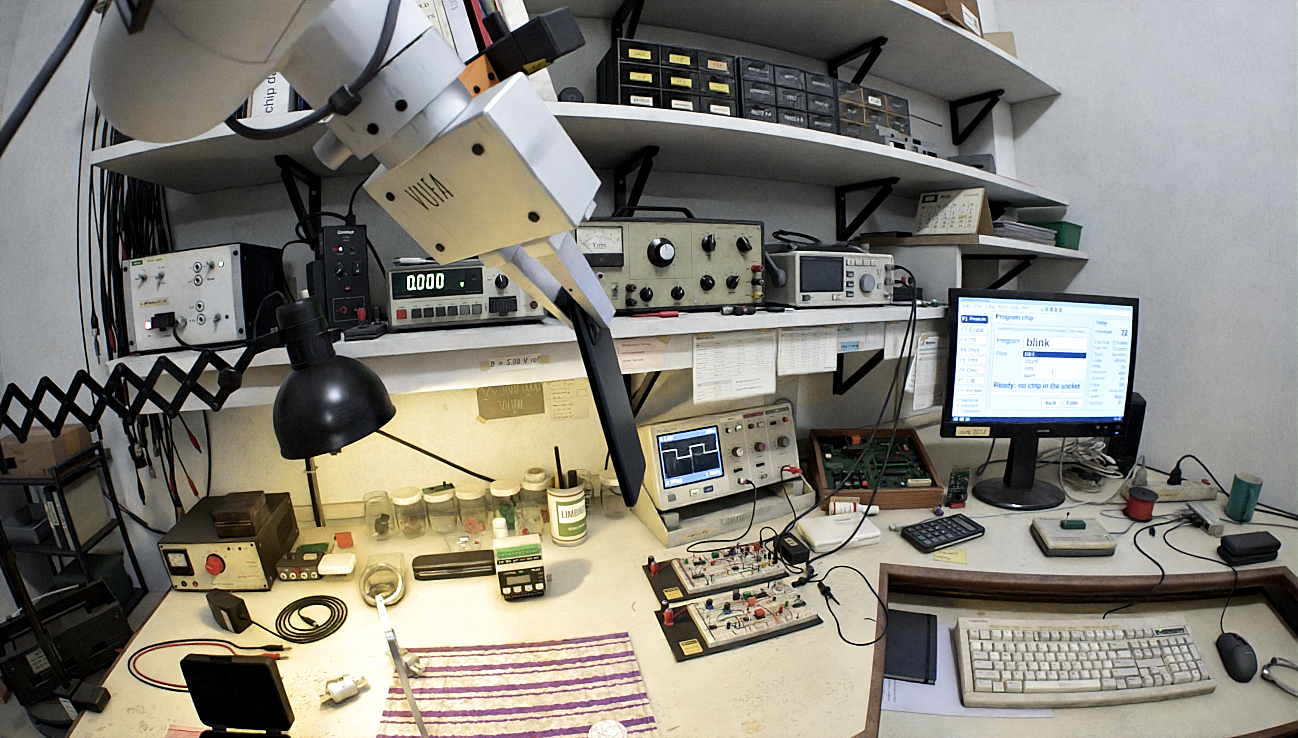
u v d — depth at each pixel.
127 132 0.111
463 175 0.238
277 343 0.451
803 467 1.195
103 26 0.085
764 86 0.912
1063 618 0.611
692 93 0.851
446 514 1.002
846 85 0.974
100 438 0.534
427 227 0.286
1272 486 0.552
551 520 0.871
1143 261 0.914
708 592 0.714
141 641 0.440
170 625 0.496
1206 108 0.639
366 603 0.659
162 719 0.331
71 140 0.575
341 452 0.910
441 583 0.735
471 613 0.664
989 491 0.921
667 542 0.852
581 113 0.641
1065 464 1.024
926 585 0.708
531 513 0.997
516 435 1.031
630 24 0.861
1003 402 0.853
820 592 0.695
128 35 0.087
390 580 0.729
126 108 0.103
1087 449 0.904
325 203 0.833
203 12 0.094
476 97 0.233
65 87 0.537
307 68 0.174
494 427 1.012
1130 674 0.415
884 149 0.824
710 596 0.710
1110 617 0.569
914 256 1.043
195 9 0.092
